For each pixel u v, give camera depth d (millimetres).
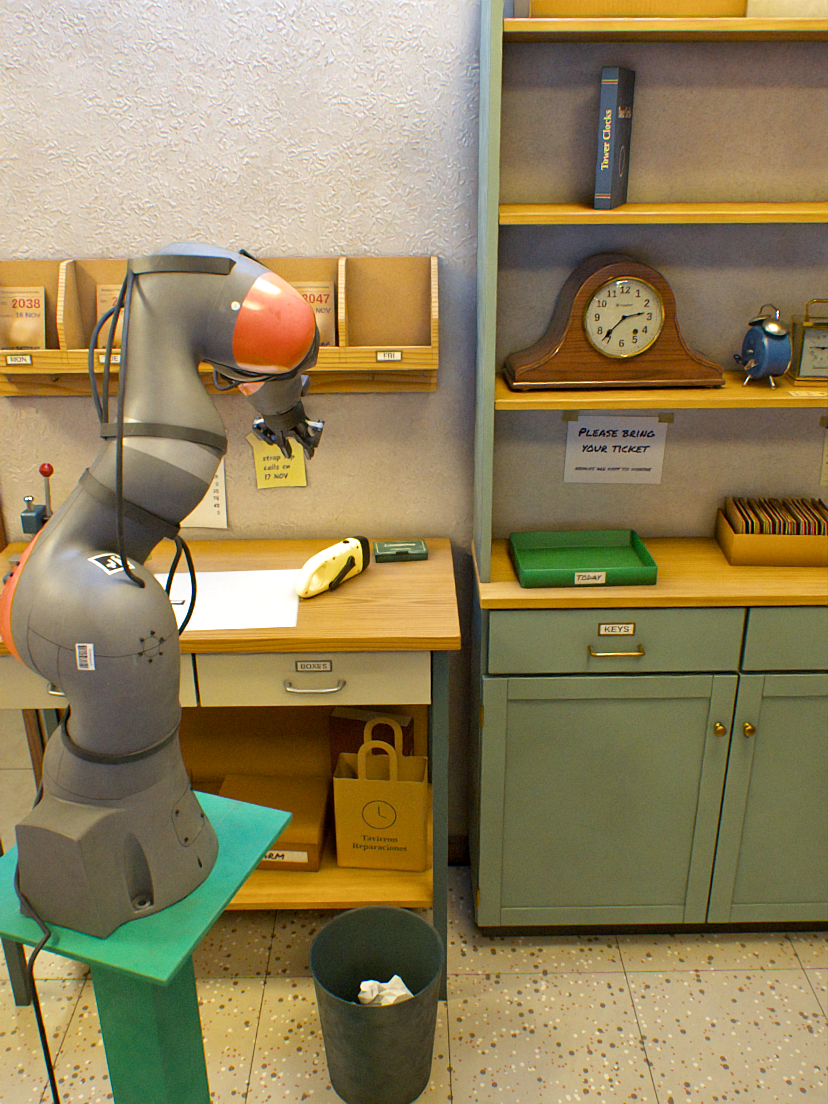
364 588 2012
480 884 2249
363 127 1936
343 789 2110
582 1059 2060
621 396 1912
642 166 1953
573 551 2168
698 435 2164
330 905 2100
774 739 2116
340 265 1972
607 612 1990
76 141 1939
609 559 2127
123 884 1253
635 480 2200
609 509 2228
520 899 2273
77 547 1203
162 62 1888
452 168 1967
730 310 2062
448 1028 2135
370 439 2177
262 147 1948
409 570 2091
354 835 2154
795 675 2052
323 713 2407
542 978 2257
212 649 1829
